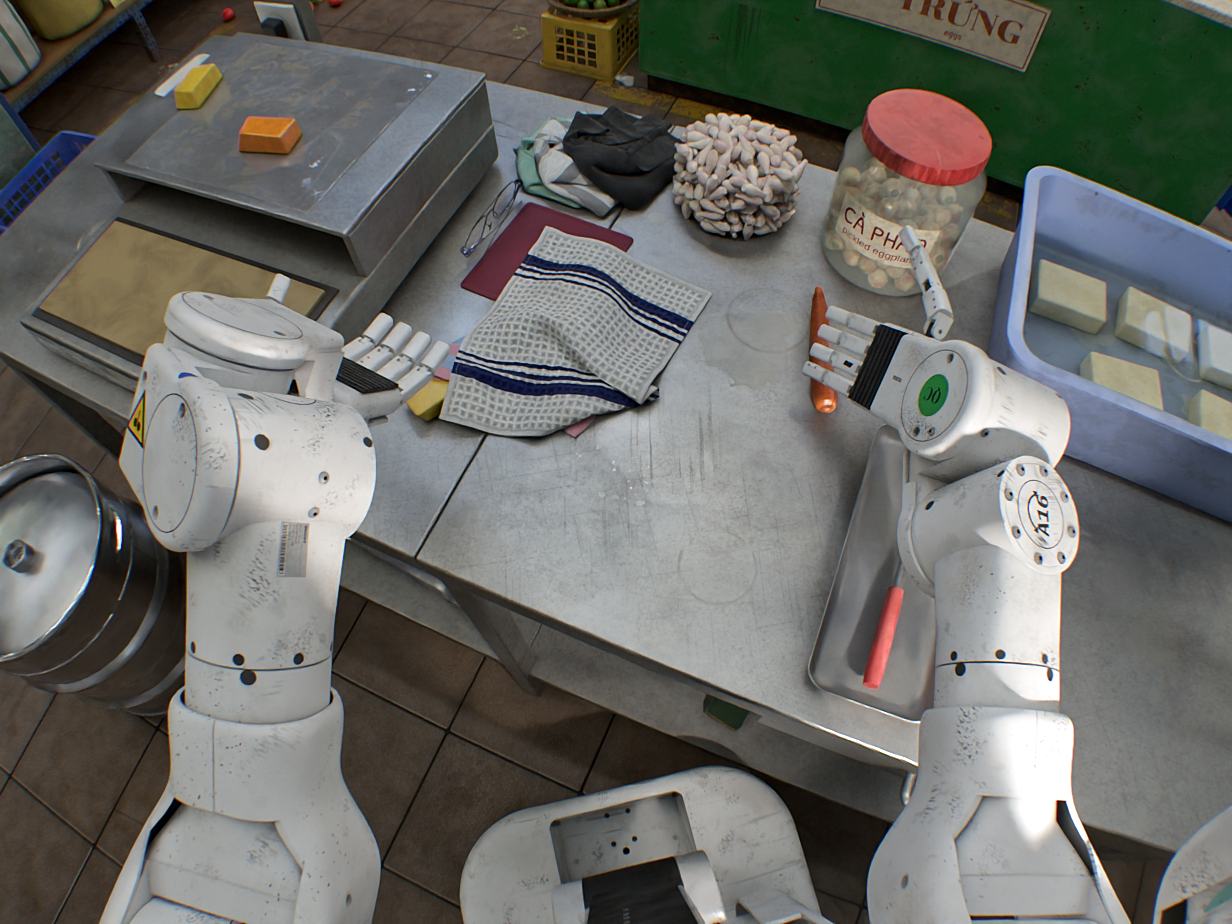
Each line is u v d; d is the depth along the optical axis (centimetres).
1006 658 38.8
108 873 127.5
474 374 75.2
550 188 88.7
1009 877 34.0
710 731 124.0
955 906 31.8
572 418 74.2
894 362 52.2
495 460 73.8
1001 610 39.9
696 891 77.5
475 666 150.6
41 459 115.5
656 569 68.4
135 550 116.7
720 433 75.2
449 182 84.3
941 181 69.0
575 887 80.7
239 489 30.6
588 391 75.2
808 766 120.9
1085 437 69.3
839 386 67.5
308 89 81.7
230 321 36.3
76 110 250.1
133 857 31.9
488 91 102.6
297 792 33.1
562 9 224.6
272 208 71.7
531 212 90.0
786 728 75.0
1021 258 69.2
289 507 33.0
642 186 89.4
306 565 34.2
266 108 80.2
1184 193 181.7
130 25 280.8
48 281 87.2
